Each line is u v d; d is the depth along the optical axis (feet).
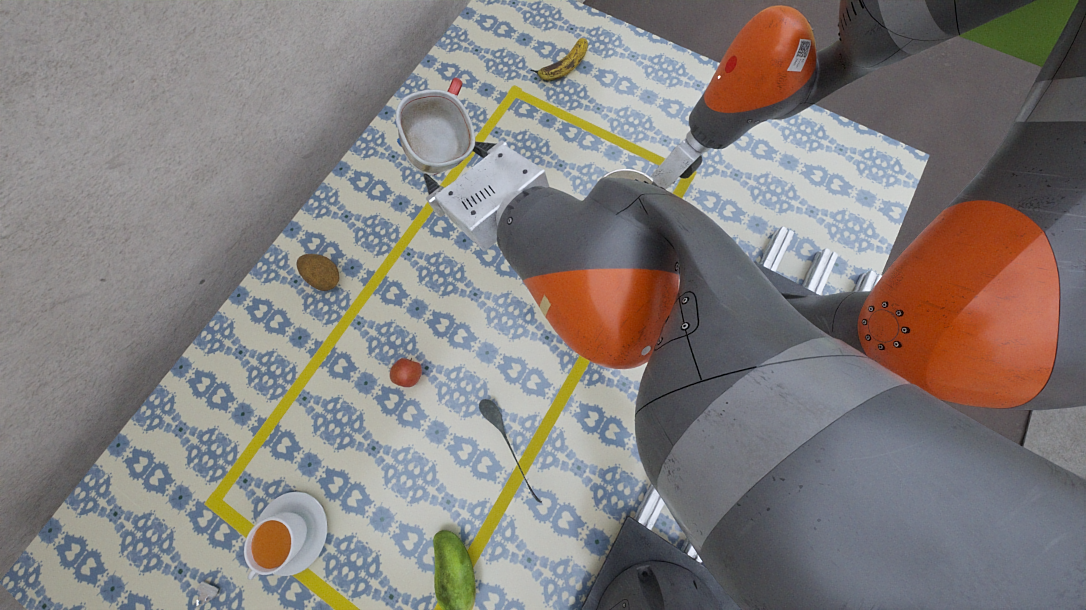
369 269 2.737
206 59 2.188
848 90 5.858
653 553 2.127
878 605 0.366
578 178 2.868
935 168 5.479
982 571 0.345
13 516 2.453
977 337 1.045
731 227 2.729
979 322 1.036
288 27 2.497
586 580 2.206
